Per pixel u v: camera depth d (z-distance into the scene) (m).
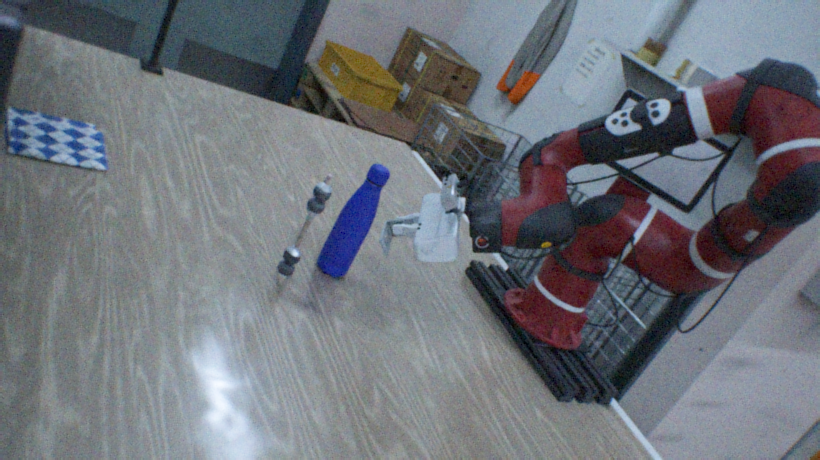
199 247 1.275
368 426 1.076
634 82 3.162
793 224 1.028
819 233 1.678
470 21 4.394
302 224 1.546
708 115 1.073
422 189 2.116
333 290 1.370
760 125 1.019
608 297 3.078
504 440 1.214
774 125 0.998
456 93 4.131
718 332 1.850
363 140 2.247
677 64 2.999
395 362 1.259
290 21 4.213
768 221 1.027
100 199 1.254
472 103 4.211
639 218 1.338
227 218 1.412
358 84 3.863
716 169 1.359
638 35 3.030
